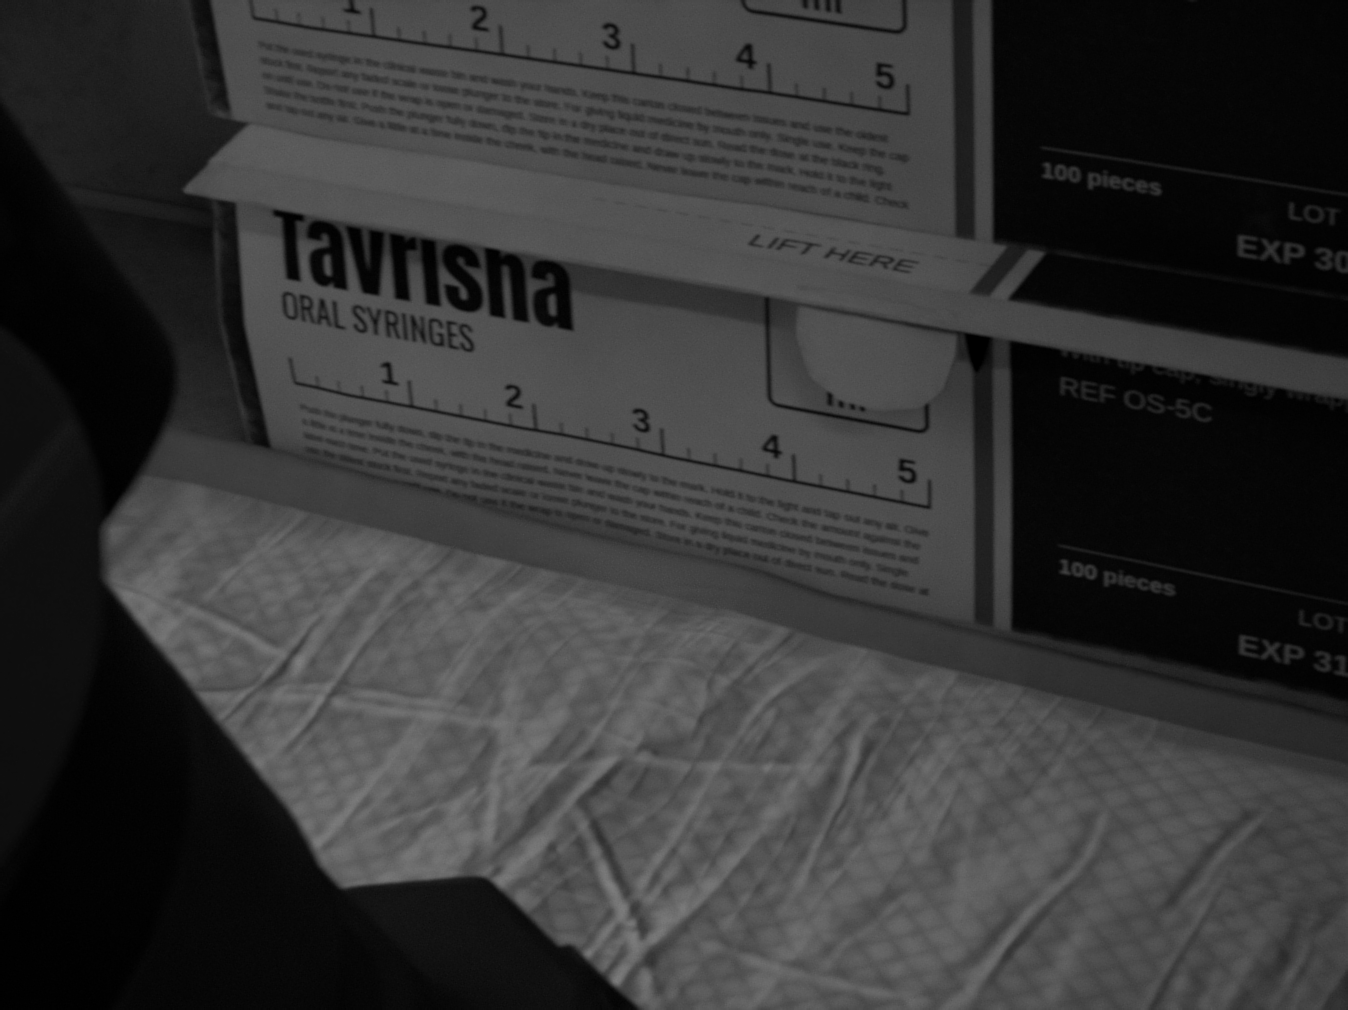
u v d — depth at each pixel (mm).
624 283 988
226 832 402
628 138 994
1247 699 954
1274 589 947
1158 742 936
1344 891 878
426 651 982
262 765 947
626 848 910
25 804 334
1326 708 952
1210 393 925
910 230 972
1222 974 857
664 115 986
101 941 377
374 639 988
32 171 380
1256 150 917
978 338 998
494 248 983
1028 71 933
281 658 986
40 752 333
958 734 937
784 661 973
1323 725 942
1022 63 933
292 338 1047
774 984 861
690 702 952
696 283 961
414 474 1053
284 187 1013
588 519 1036
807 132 971
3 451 318
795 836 911
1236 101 912
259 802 418
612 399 1009
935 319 935
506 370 1020
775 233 975
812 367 957
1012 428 958
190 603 1009
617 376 1005
